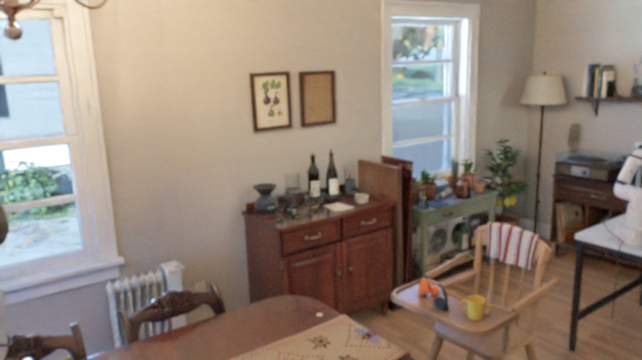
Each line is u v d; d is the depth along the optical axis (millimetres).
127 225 2853
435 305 1981
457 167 4157
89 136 2650
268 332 1853
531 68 4762
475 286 2357
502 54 4488
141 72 2765
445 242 4216
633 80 4082
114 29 2653
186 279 3109
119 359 1712
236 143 3155
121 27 2671
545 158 4791
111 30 2646
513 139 4778
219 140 3088
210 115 3029
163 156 2907
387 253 3383
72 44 2538
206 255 3160
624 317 3401
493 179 4700
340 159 3641
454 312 1952
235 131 3139
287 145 3369
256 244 3143
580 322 3356
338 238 3145
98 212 2736
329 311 1992
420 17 3867
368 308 3629
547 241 4801
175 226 3015
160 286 2809
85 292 2780
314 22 3338
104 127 2702
